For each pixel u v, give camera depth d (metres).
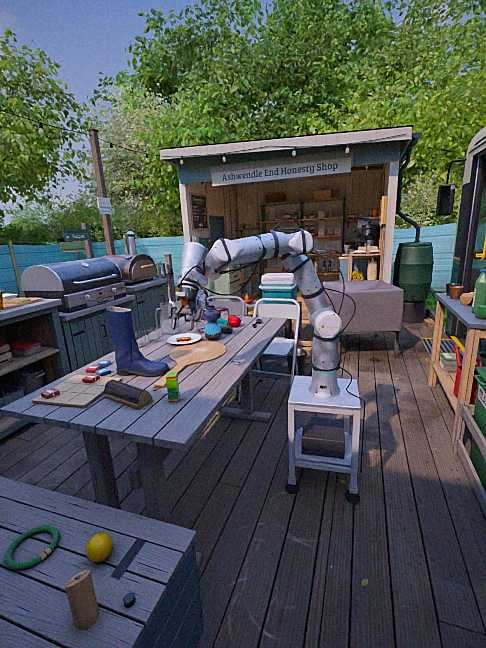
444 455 1.980
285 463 1.980
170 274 5.153
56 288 2.735
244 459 2.032
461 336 3.918
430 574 1.316
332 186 6.272
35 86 9.135
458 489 1.724
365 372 3.155
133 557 0.959
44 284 2.767
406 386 2.844
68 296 2.732
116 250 11.490
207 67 9.521
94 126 11.673
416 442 2.111
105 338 3.161
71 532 1.054
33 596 0.869
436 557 1.381
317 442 1.677
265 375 3.185
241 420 2.455
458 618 1.165
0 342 2.788
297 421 1.929
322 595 1.259
